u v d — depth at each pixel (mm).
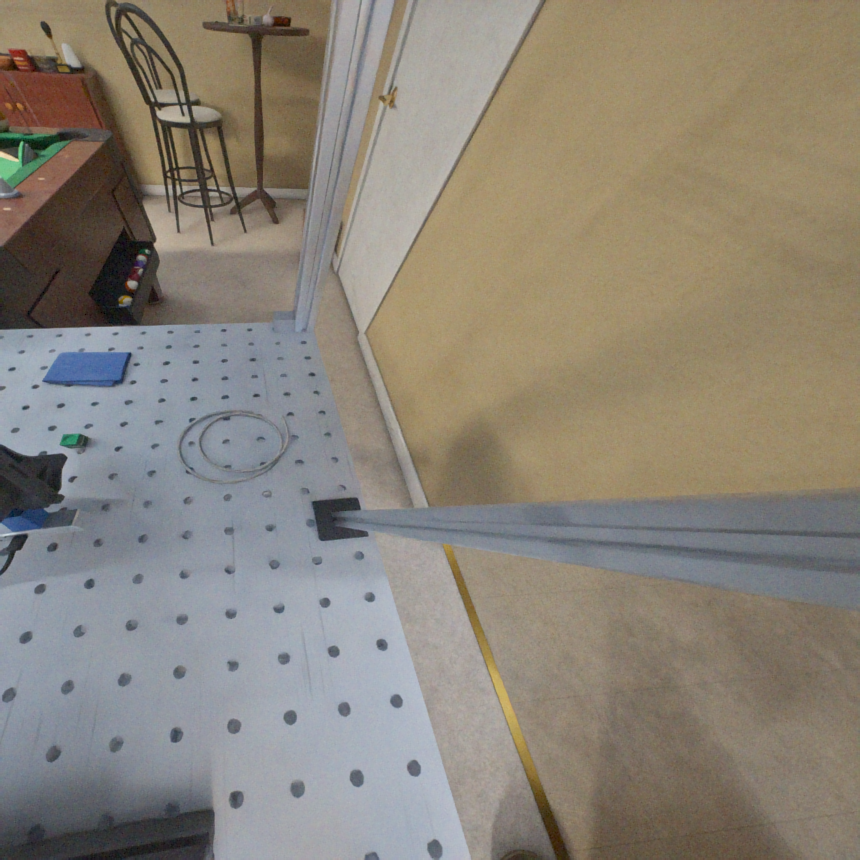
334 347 1513
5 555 310
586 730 730
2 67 1663
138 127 2121
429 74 859
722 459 341
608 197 438
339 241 1846
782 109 292
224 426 410
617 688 779
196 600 290
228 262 1958
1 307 542
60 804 214
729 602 908
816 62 273
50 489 283
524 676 785
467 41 706
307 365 486
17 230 580
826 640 861
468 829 633
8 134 946
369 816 217
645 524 57
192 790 221
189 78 1897
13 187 698
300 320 503
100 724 239
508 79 597
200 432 397
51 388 436
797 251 288
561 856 616
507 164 609
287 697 253
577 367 492
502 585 909
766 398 309
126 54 1330
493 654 810
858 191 257
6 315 553
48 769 224
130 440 391
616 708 756
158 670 259
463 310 760
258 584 301
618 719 744
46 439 387
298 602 293
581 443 492
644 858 621
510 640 829
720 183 333
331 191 309
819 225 276
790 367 294
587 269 471
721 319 337
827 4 267
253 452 388
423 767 232
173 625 278
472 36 690
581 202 475
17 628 272
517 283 598
